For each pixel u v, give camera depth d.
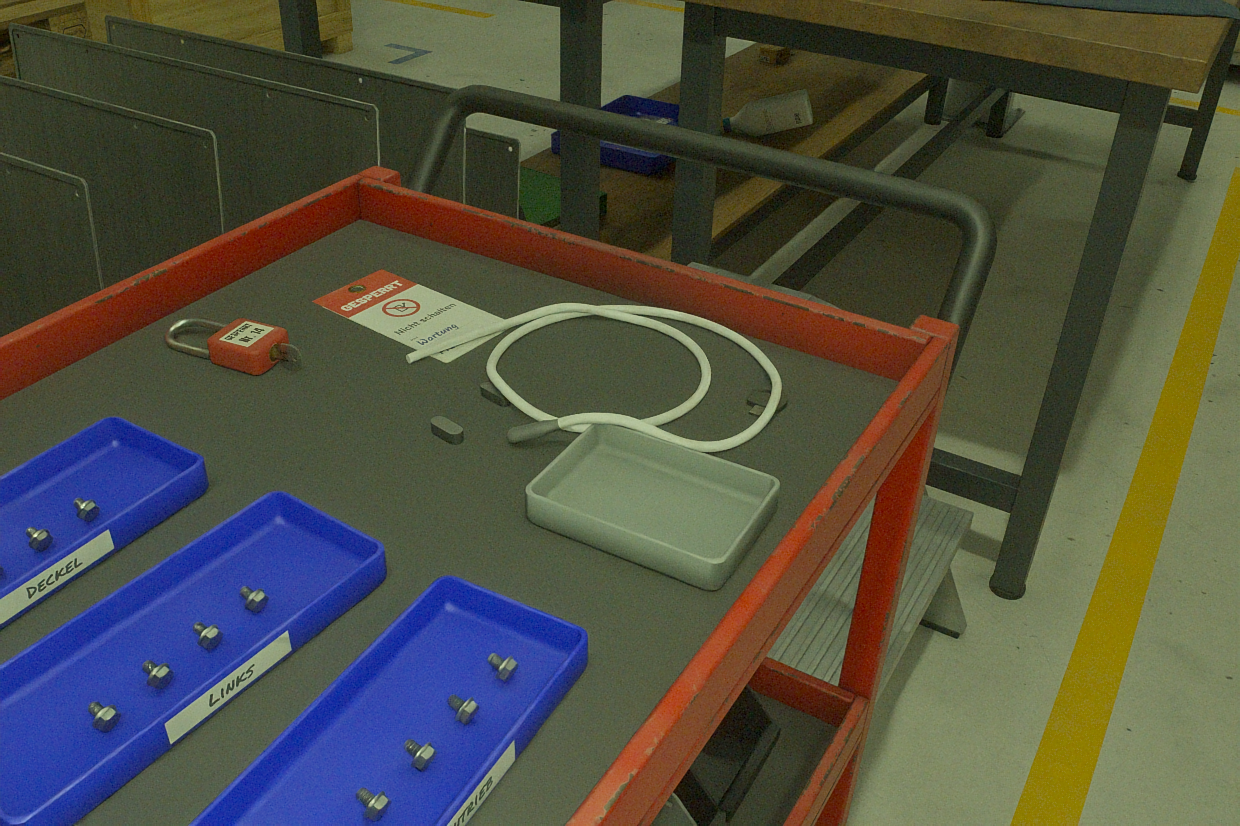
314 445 0.668
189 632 0.530
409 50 4.391
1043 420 1.629
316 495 0.627
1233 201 3.312
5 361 0.695
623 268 0.826
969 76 1.455
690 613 0.556
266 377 0.731
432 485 0.638
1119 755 1.541
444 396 0.717
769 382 0.742
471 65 4.236
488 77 4.111
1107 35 1.344
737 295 0.784
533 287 0.848
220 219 1.269
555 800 0.460
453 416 0.698
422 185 0.989
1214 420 2.279
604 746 0.485
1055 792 1.486
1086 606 1.798
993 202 3.232
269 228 0.860
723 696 0.506
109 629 0.527
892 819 1.447
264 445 0.666
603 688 0.513
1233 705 1.622
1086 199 3.279
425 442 0.674
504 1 5.114
